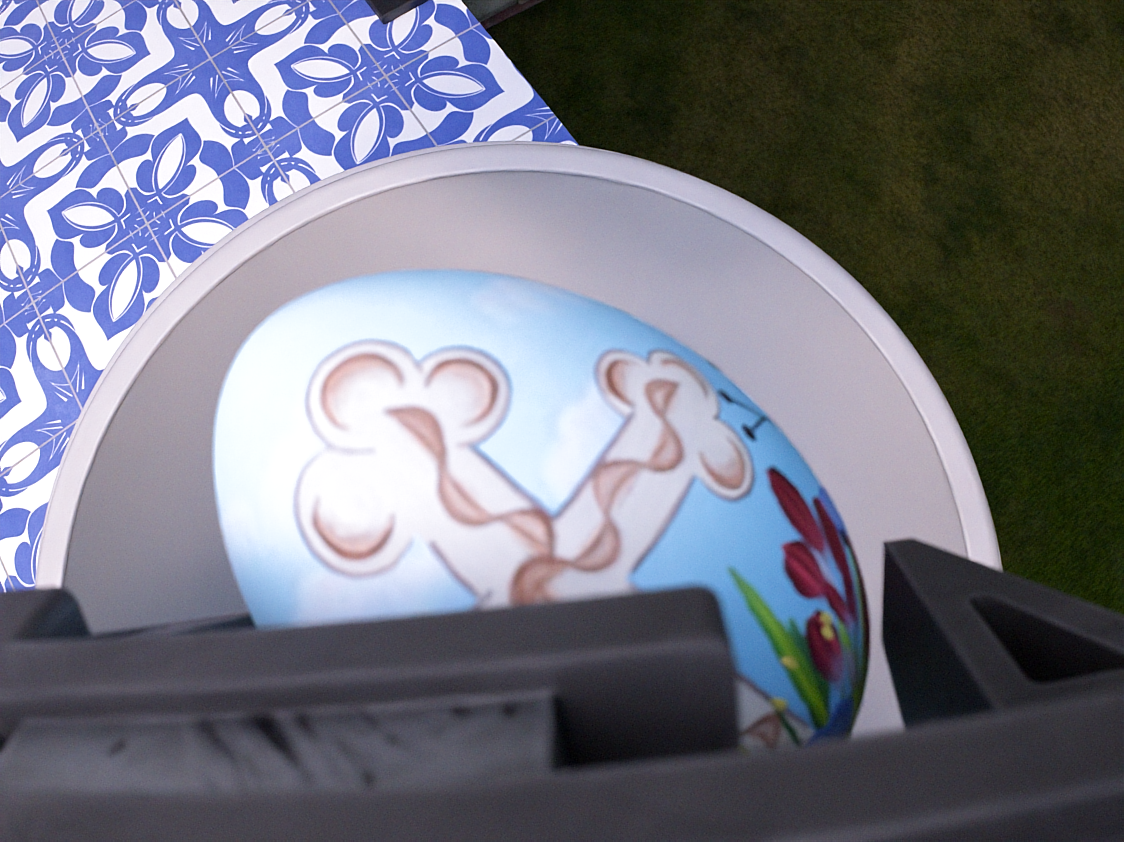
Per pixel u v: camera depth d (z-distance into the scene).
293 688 0.056
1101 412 1.421
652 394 0.091
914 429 0.287
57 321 0.668
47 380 0.656
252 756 0.053
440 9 0.735
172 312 0.289
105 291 0.673
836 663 0.099
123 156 0.704
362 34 0.730
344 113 0.710
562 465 0.083
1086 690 0.077
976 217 1.510
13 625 0.066
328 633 0.061
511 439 0.082
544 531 0.081
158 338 0.287
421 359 0.085
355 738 0.053
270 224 0.297
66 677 0.058
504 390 0.084
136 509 0.309
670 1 1.625
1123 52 1.608
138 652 0.061
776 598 0.092
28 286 0.676
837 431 0.342
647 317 0.392
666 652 0.055
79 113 0.716
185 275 0.297
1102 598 1.344
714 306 0.353
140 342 0.287
